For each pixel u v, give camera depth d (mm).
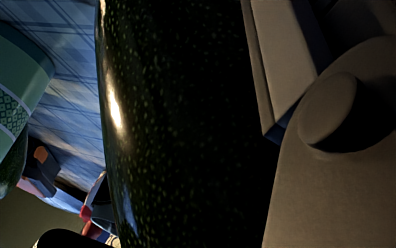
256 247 65
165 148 73
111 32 87
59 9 306
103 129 89
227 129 70
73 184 858
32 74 368
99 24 91
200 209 69
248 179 67
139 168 76
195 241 69
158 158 74
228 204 67
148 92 77
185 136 72
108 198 326
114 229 378
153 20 81
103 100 88
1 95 348
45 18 325
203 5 80
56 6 304
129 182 78
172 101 75
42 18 327
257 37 50
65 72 398
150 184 74
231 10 79
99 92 91
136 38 82
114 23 86
